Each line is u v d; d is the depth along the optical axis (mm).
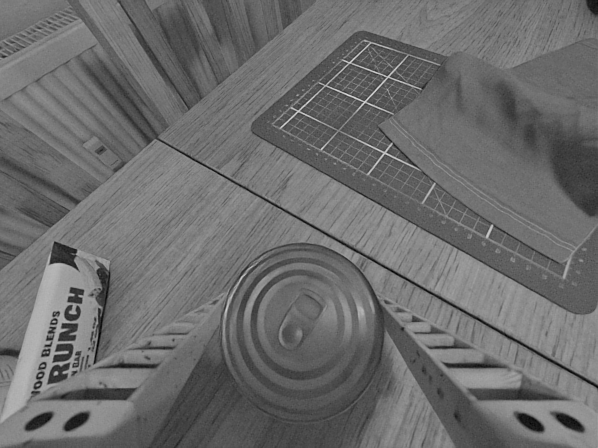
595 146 154
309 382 110
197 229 192
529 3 314
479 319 153
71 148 593
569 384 134
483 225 177
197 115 254
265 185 207
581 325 146
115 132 659
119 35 296
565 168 175
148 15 330
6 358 137
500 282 160
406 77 258
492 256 166
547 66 251
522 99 180
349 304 125
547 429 51
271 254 139
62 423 54
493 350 143
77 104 559
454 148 208
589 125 155
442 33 295
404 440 127
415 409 133
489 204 182
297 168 214
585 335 144
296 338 118
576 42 269
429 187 194
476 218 180
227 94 266
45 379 120
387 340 149
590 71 235
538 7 309
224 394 141
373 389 138
